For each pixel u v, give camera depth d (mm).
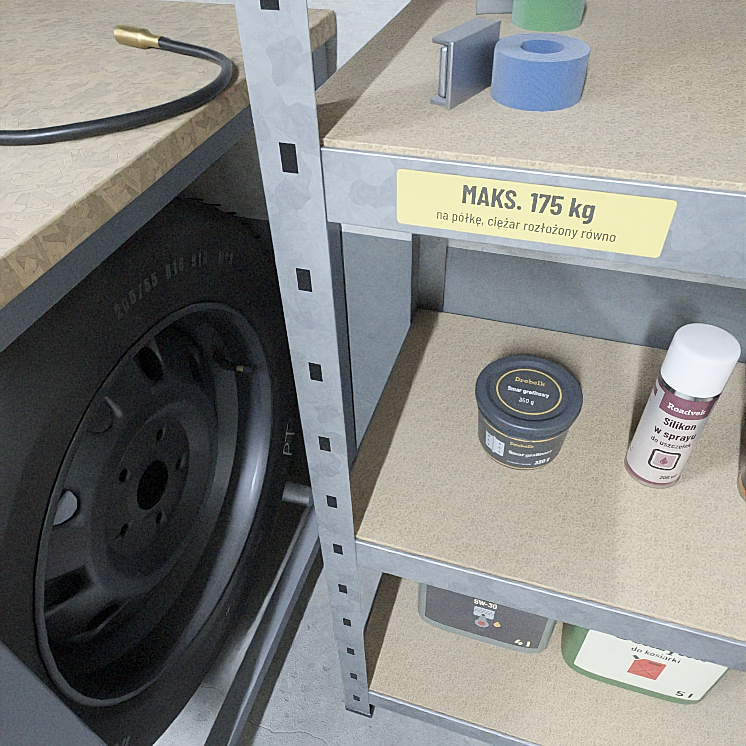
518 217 304
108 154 371
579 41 338
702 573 529
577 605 521
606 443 635
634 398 681
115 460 594
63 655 633
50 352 440
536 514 576
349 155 310
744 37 417
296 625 971
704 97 340
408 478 610
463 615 816
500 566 538
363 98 352
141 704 661
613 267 701
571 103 334
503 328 774
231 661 933
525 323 788
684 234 285
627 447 631
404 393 695
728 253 285
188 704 890
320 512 544
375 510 583
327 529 560
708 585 521
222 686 907
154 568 703
